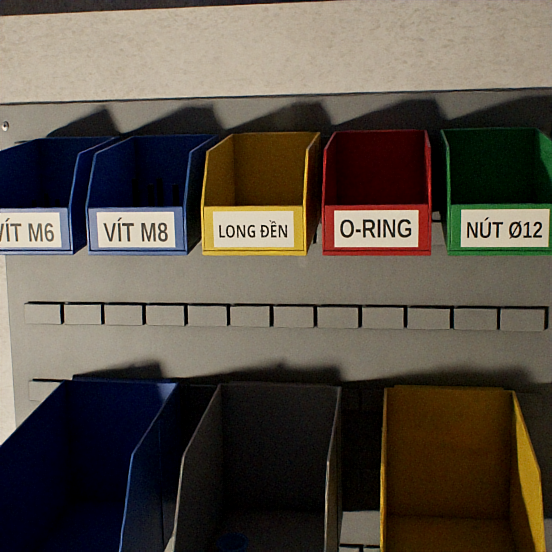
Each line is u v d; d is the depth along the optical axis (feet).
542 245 2.561
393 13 3.106
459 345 3.213
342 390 3.282
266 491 3.378
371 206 2.622
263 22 3.183
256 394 3.318
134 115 3.282
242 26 3.197
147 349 3.408
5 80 3.370
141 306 3.361
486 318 3.158
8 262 3.448
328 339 3.288
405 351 3.248
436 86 3.119
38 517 3.181
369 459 3.330
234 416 3.347
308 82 3.188
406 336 3.239
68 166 3.309
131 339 3.413
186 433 3.433
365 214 2.627
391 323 3.216
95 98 3.324
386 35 3.121
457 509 3.269
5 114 3.362
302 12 3.156
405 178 3.118
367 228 2.634
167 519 3.198
